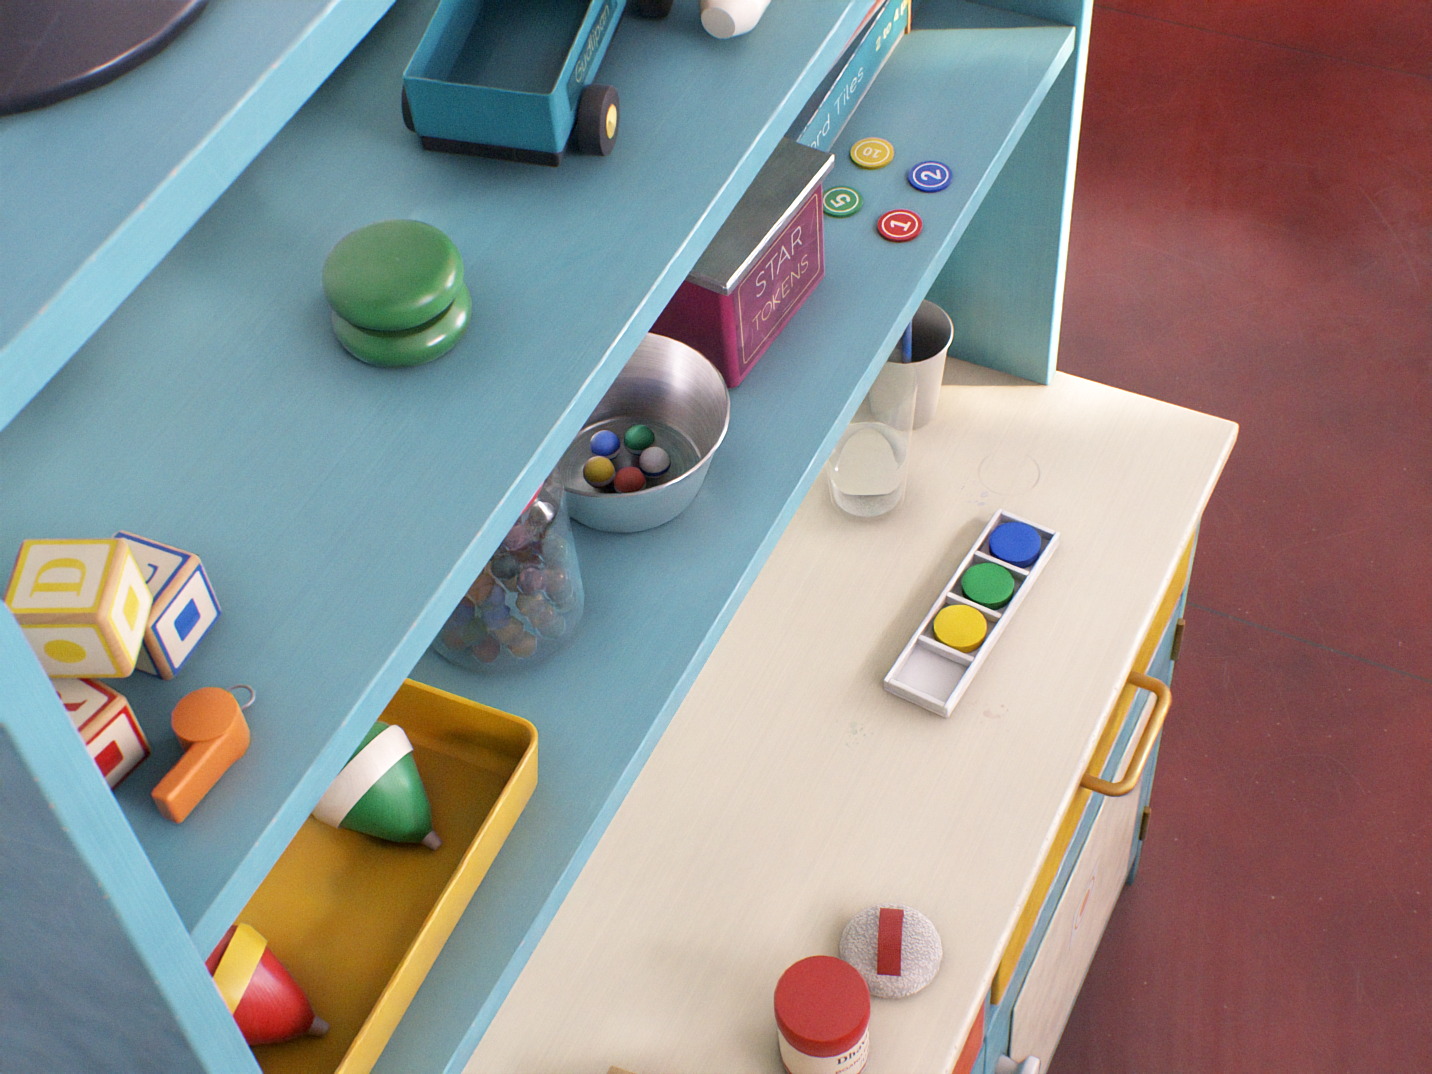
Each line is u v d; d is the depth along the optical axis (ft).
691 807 4.430
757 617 4.732
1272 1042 6.324
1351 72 9.022
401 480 2.547
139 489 2.565
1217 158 8.756
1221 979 6.457
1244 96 8.982
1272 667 7.156
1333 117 8.857
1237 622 7.282
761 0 2.983
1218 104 8.963
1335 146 8.747
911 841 4.344
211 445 2.603
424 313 2.589
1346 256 8.349
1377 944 6.501
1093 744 4.476
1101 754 4.954
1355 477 7.649
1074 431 5.017
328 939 3.074
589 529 3.543
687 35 3.046
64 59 1.800
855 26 3.108
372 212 2.853
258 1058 2.966
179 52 1.843
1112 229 8.541
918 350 5.060
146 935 2.067
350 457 2.576
